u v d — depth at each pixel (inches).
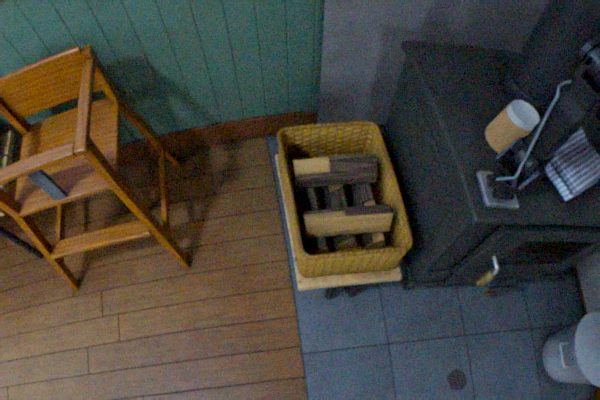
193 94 46.48
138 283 58.57
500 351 50.18
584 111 14.06
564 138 16.97
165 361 57.01
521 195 25.91
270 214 56.44
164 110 49.08
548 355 47.05
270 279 55.77
